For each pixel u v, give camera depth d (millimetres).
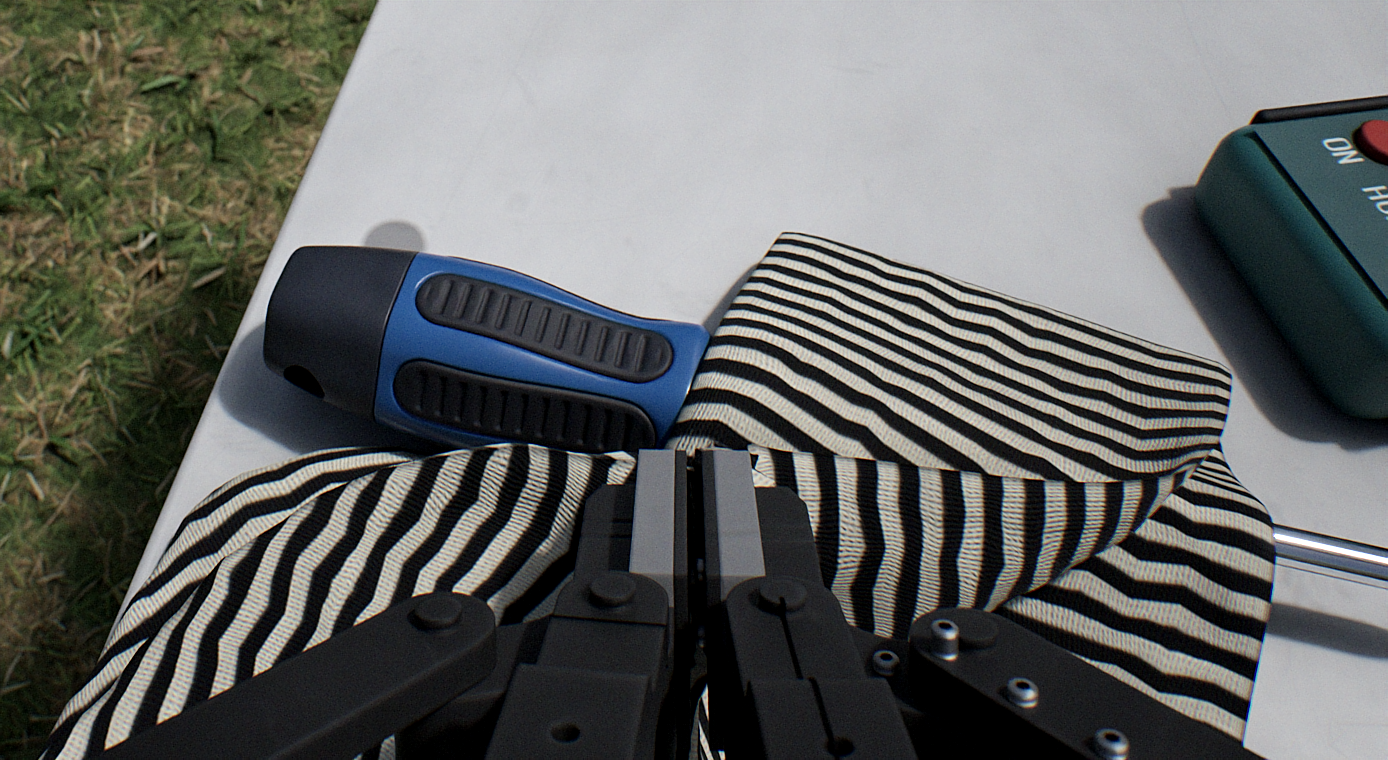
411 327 200
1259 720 177
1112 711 102
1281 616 189
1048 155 267
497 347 197
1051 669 109
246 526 196
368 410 204
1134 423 193
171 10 1428
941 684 111
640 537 142
